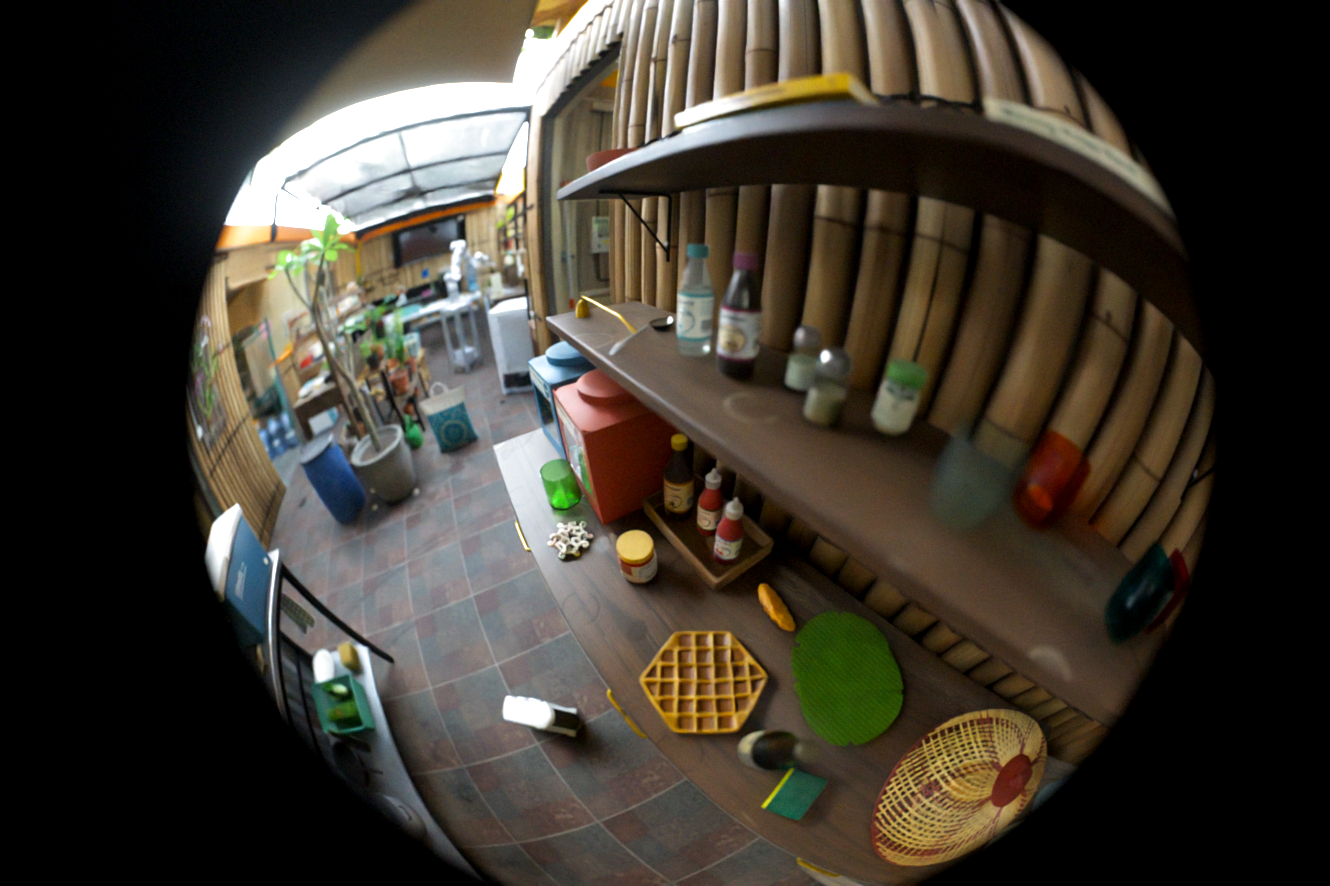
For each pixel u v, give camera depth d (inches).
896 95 7.65
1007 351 10.40
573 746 26.36
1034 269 7.54
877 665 14.65
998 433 10.93
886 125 4.32
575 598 19.16
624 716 14.74
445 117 60.39
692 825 16.68
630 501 25.86
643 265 29.30
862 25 5.85
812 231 16.61
